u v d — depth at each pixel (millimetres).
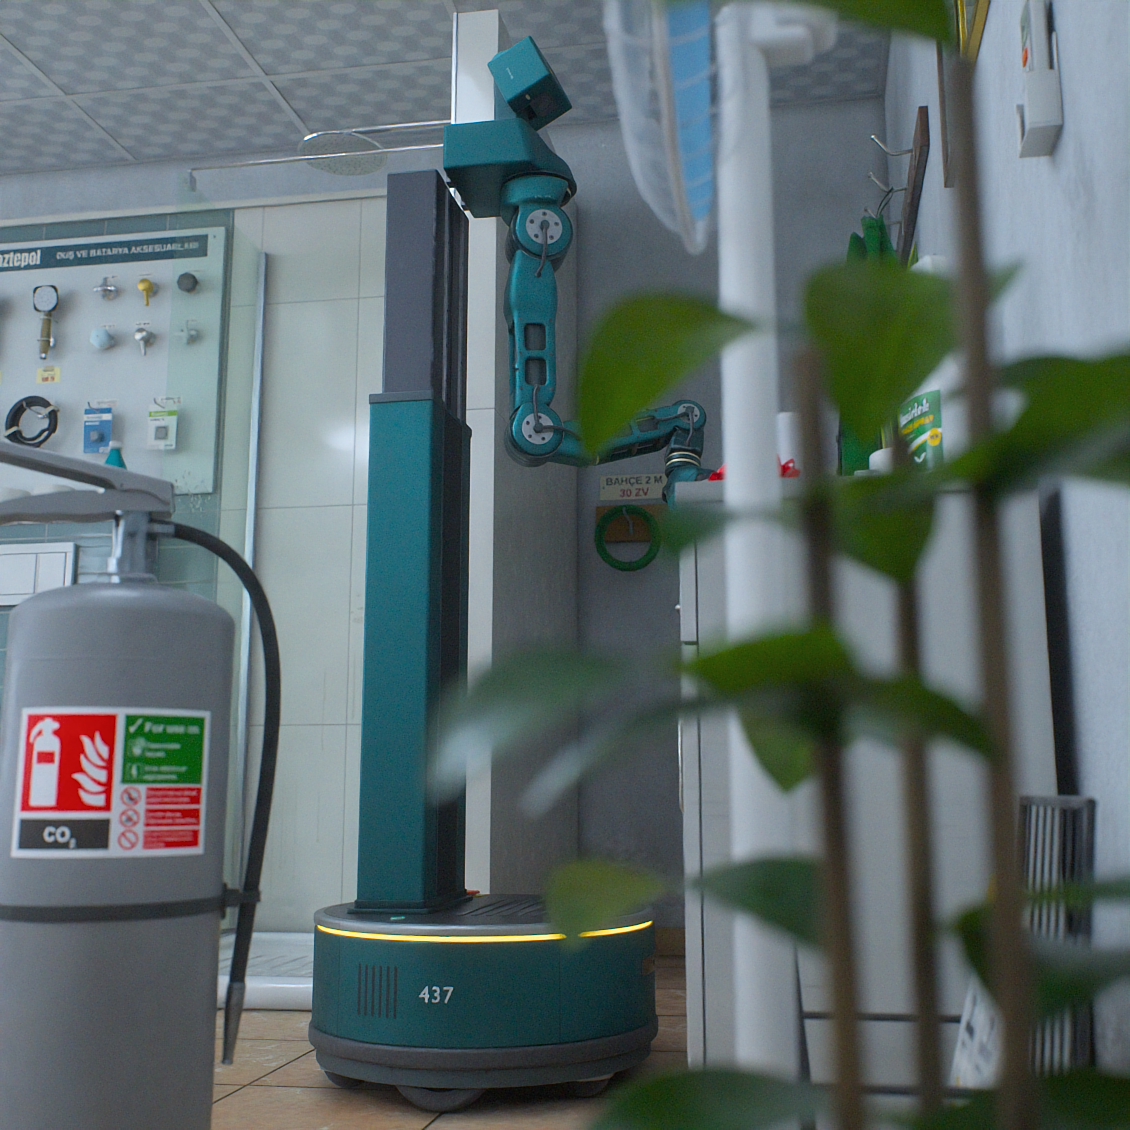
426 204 2126
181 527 1248
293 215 3741
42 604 1137
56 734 1108
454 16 2820
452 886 2068
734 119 773
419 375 2077
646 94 963
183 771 1142
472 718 254
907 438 429
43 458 1200
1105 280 1132
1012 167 1588
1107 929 1205
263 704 3505
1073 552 1302
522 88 2173
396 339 2095
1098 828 1229
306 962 2992
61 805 1097
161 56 3454
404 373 2082
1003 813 330
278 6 3235
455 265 2217
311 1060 2087
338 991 1825
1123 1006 1151
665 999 2669
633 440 2132
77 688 1114
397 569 2014
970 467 339
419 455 2039
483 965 1749
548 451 2092
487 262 2713
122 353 3737
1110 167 1101
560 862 3196
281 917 3398
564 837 3258
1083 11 1183
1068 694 1350
